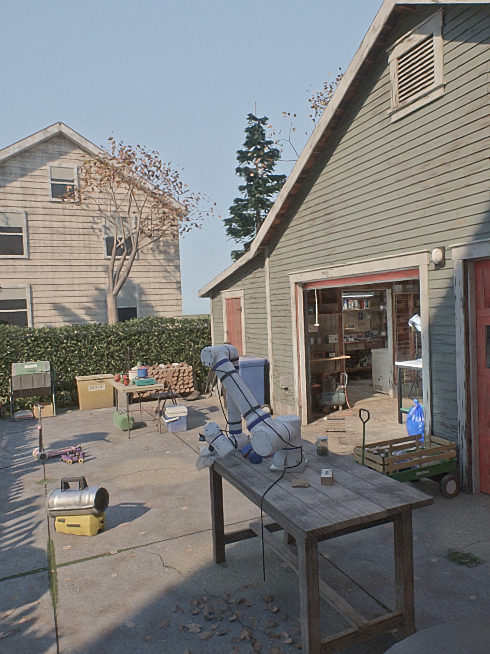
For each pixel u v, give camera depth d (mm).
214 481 3303
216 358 2888
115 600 2951
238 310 8982
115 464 5618
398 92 4885
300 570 2223
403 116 4830
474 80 4075
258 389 7714
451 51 4275
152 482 4973
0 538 3846
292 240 7020
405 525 2418
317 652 2212
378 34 4782
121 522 4050
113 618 2777
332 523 2121
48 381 8421
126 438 6767
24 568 3371
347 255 5822
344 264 5804
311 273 6536
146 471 5326
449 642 704
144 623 2721
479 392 4324
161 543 3654
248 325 8612
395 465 4047
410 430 6019
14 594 3059
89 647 2543
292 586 3023
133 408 8878
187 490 4712
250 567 3265
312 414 7776
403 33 4785
